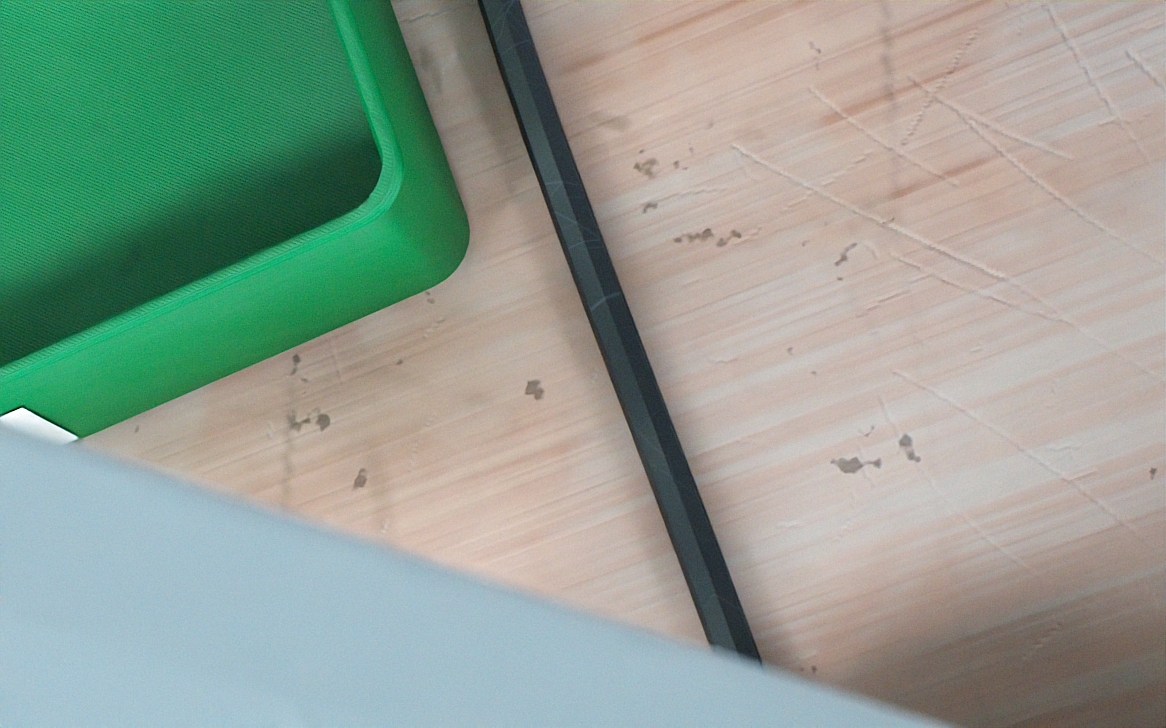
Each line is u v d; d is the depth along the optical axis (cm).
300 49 42.2
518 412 40.0
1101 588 36.6
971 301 38.1
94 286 42.4
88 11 43.6
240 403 41.5
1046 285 37.8
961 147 38.7
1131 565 36.6
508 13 40.8
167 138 42.6
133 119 42.9
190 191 42.2
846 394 38.4
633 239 40.0
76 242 42.7
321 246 38.0
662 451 38.6
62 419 40.9
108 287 42.3
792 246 39.2
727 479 38.7
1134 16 38.3
